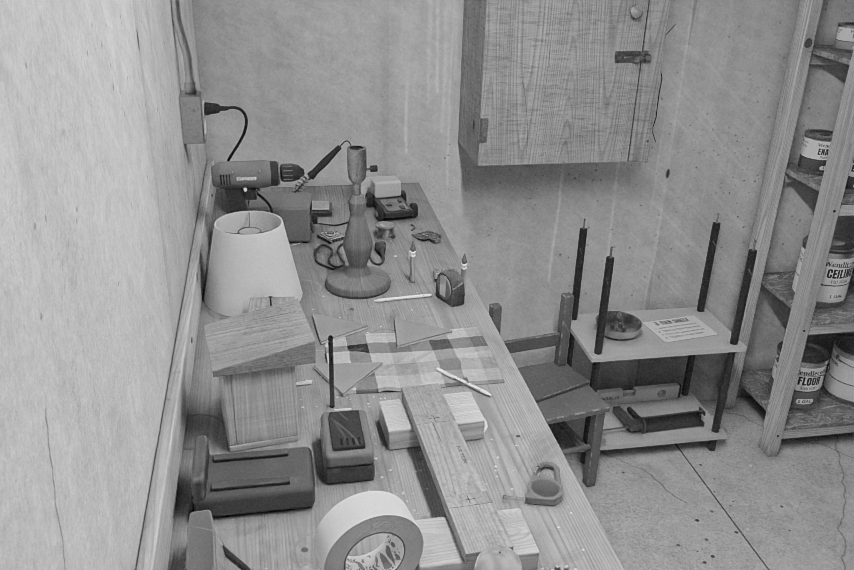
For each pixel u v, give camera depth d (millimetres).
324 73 2393
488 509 1146
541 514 1225
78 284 791
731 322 3038
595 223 2761
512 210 2686
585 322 2812
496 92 2242
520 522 1153
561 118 2307
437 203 2628
